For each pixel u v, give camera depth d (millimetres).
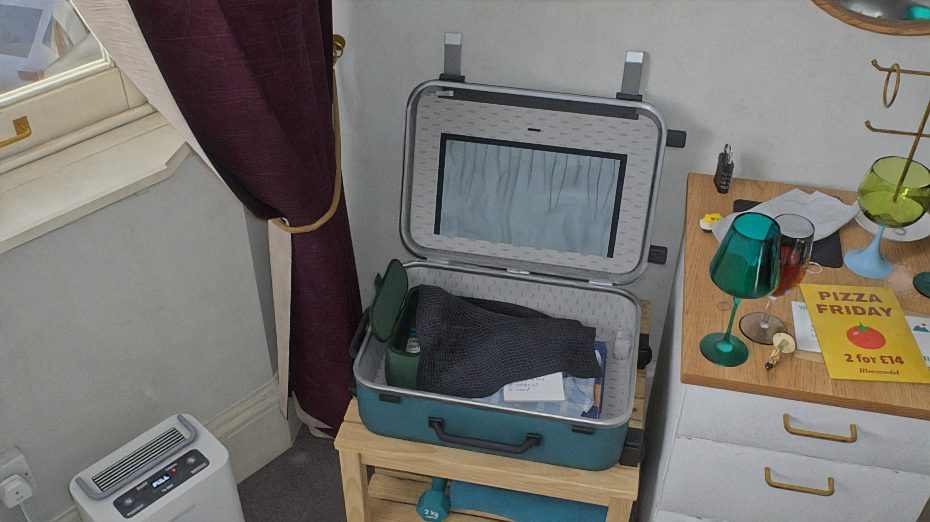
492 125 1741
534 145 1736
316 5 1425
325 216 1625
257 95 1230
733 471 1480
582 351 1734
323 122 1554
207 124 1267
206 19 1088
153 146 1491
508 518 1857
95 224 1536
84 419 1713
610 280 1773
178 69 1154
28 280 1493
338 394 1942
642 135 1695
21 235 1324
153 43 1111
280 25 1320
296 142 1435
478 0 1657
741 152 1741
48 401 1634
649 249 1741
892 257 1564
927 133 1643
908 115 1629
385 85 1806
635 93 1681
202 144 1341
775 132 1701
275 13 1303
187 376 1858
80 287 1572
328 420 2008
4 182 1408
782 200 1682
